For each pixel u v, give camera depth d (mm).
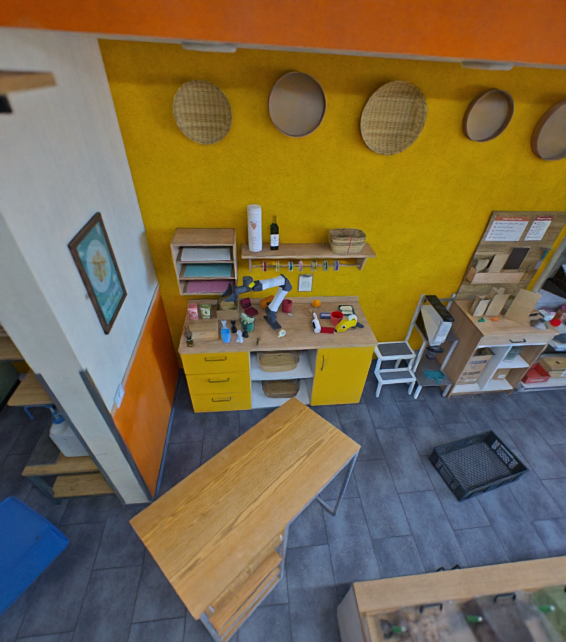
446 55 1183
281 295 2649
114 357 1848
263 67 1939
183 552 1422
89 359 1564
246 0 1037
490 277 2995
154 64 1876
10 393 3162
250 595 1740
